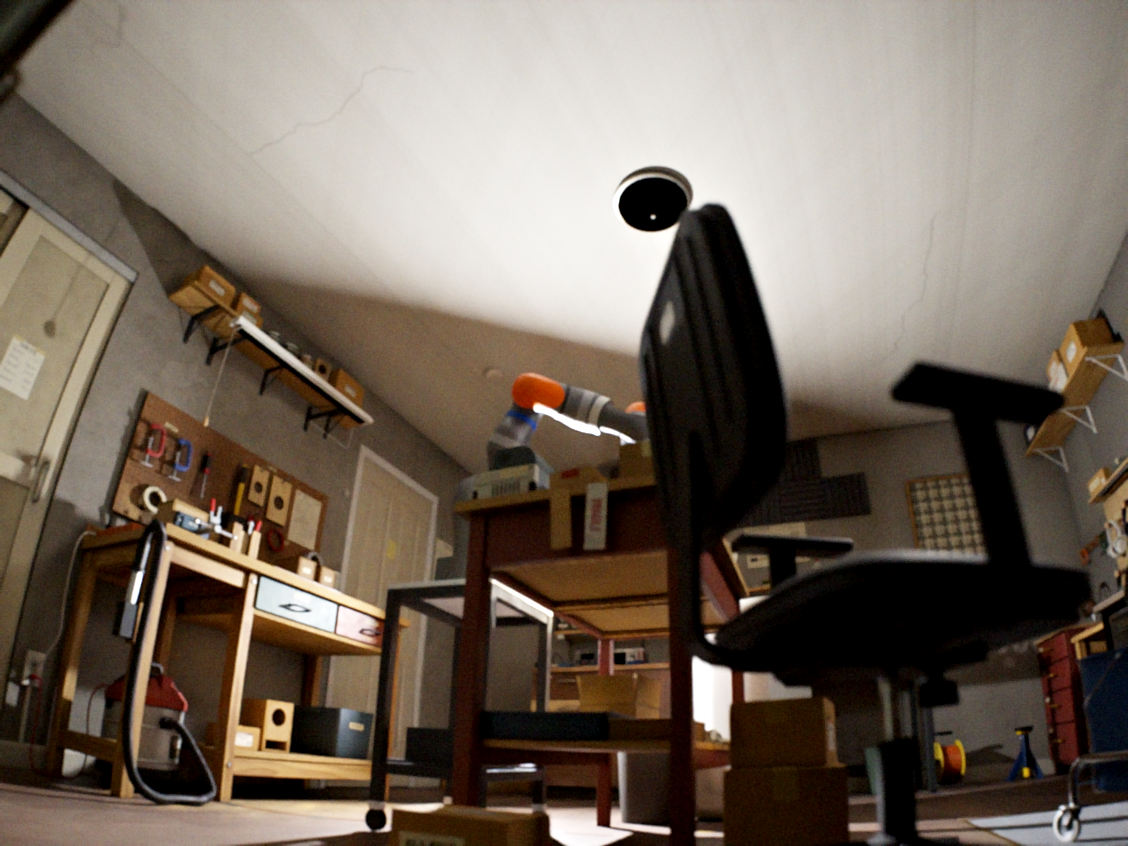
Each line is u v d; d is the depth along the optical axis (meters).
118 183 2.205
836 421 4.126
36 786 1.380
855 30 1.657
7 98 0.385
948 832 1.479
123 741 1.493
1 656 1.695
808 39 1.720
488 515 1.556
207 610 2.282
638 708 1.904
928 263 2.661
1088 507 3.182
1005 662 3.348
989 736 3.244
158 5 1.518
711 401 0.809
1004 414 0.666
